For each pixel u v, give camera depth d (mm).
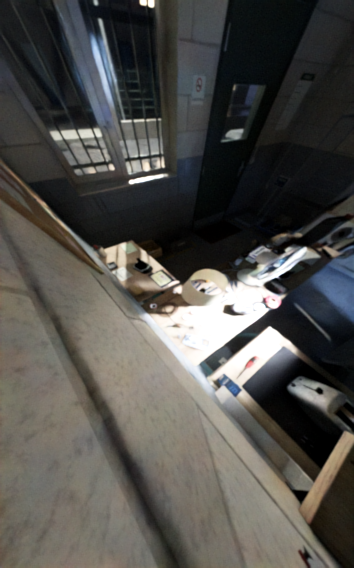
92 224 1506
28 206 280
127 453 66
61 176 1054
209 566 56
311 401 552
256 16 903
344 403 514
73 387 71
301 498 291
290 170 2188
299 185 2063
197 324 833
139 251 1142
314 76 1427
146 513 55
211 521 73
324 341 1644
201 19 806
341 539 199
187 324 831
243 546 80
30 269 121
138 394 108
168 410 128
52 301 110
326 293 2021
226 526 79
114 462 60
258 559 81
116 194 1376
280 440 582
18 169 915
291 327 1719
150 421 95
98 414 71
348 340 1664
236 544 80
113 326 181
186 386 254
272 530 118
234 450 201
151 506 58
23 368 56
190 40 848
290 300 1929
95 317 155
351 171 1783
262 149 1891
